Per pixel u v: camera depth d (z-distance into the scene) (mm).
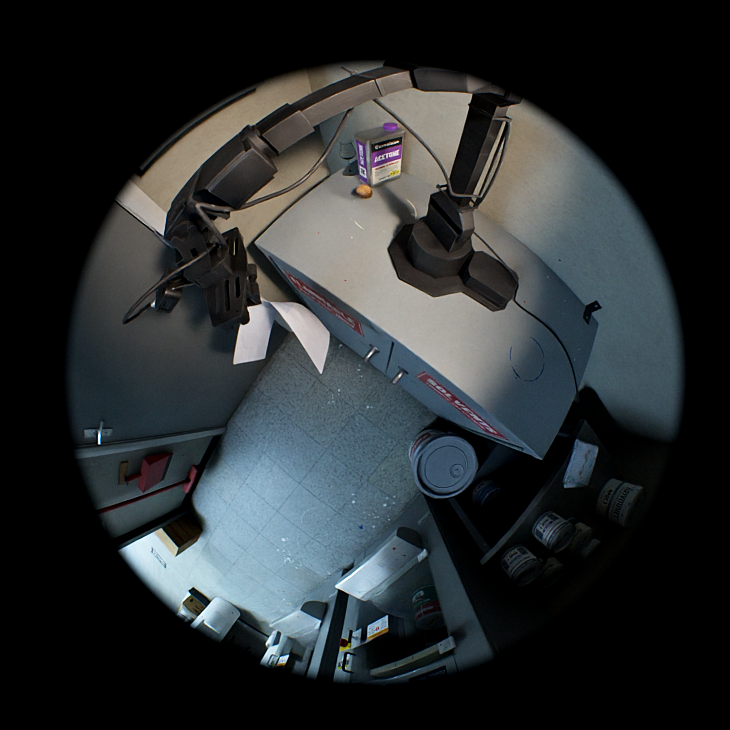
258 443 1336
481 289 434
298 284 645
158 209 269
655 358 297
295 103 83
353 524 1271
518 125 185
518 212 405
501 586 500
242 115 233
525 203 366
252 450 1333
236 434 1345
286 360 1382
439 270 428
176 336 612
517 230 459
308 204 504
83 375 258
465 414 653
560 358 447
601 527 468
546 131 155
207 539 1260
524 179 307
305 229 495
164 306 200
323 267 481
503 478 1036
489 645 183
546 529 452
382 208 495
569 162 182
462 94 178
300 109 81
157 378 608
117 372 404
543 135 169
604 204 194
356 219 493
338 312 626
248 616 1148
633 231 172
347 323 687
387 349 625
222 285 226
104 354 329
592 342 448
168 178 233
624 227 188
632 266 233
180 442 926
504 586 506
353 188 506
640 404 445
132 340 426
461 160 208
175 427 839
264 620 1146
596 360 566
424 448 952
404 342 460
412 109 278
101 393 351
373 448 1318
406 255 469
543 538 443
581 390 764
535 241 443
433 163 428
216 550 1249
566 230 337
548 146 185
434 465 958
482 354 453
